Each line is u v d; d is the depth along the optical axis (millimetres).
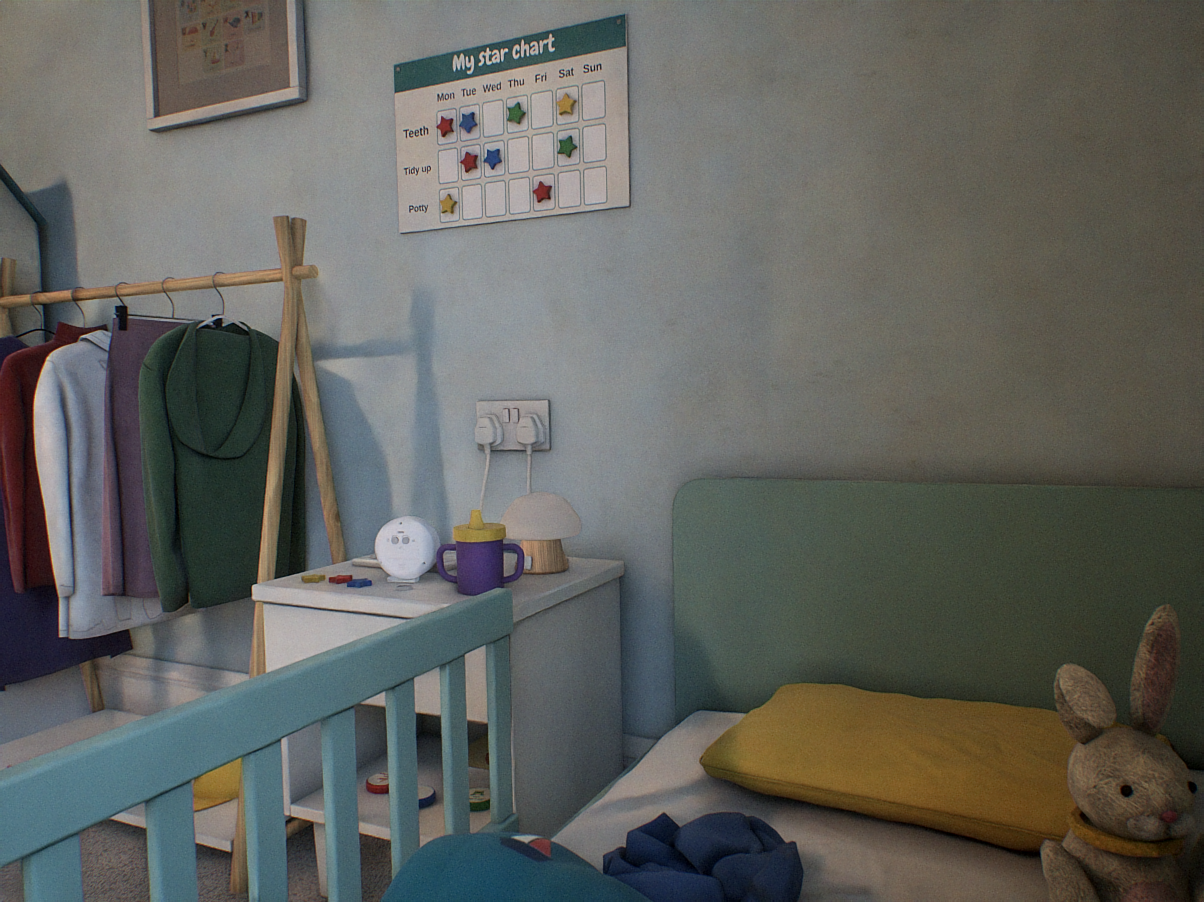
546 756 1299
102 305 2070
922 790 959
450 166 1628
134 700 2081
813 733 1083
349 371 1769
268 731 706
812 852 949
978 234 1264
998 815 919
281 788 725
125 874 1523
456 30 1610
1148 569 1156
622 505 1531
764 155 1387
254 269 1859
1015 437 1261
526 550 1415
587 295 1533
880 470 1343
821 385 1372
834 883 889
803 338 1380
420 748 1623
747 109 1393
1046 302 1233
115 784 591
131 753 601
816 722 1103
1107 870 686
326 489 1596
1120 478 1209
